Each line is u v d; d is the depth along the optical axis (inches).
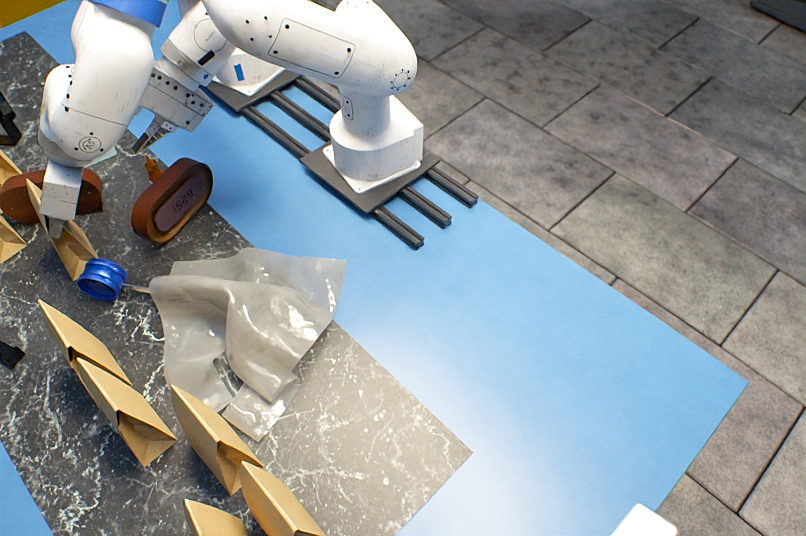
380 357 31.59
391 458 28.26
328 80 27.22
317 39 25.01
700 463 55.60
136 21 24.66
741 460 55.64
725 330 64.22
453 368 31.13
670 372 30.81
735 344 63.16
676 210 74.78
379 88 28.65
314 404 29.97
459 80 91.98
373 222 37.42
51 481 27.82
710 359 31.22
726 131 83.72
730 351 62.76
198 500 27.26
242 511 26.94
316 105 44.55
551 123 85.21
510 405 29.85
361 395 30.21
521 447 28.56
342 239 36.62
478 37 98.67
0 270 35.54
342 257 35.76
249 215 37.95
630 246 71.42
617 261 70.09
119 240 36.76
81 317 33.39
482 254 35.71
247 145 41.97
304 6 24.18
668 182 77.73
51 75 26.33
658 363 31.13
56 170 28.24
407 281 34.59
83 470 28.14
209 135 42.68
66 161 28.53
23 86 46.84
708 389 30.19
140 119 43.92
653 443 28.57
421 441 28.73
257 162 40.91
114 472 28.08
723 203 75.39
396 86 29.05
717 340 63.50
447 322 32.84
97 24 23.93
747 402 59.15
